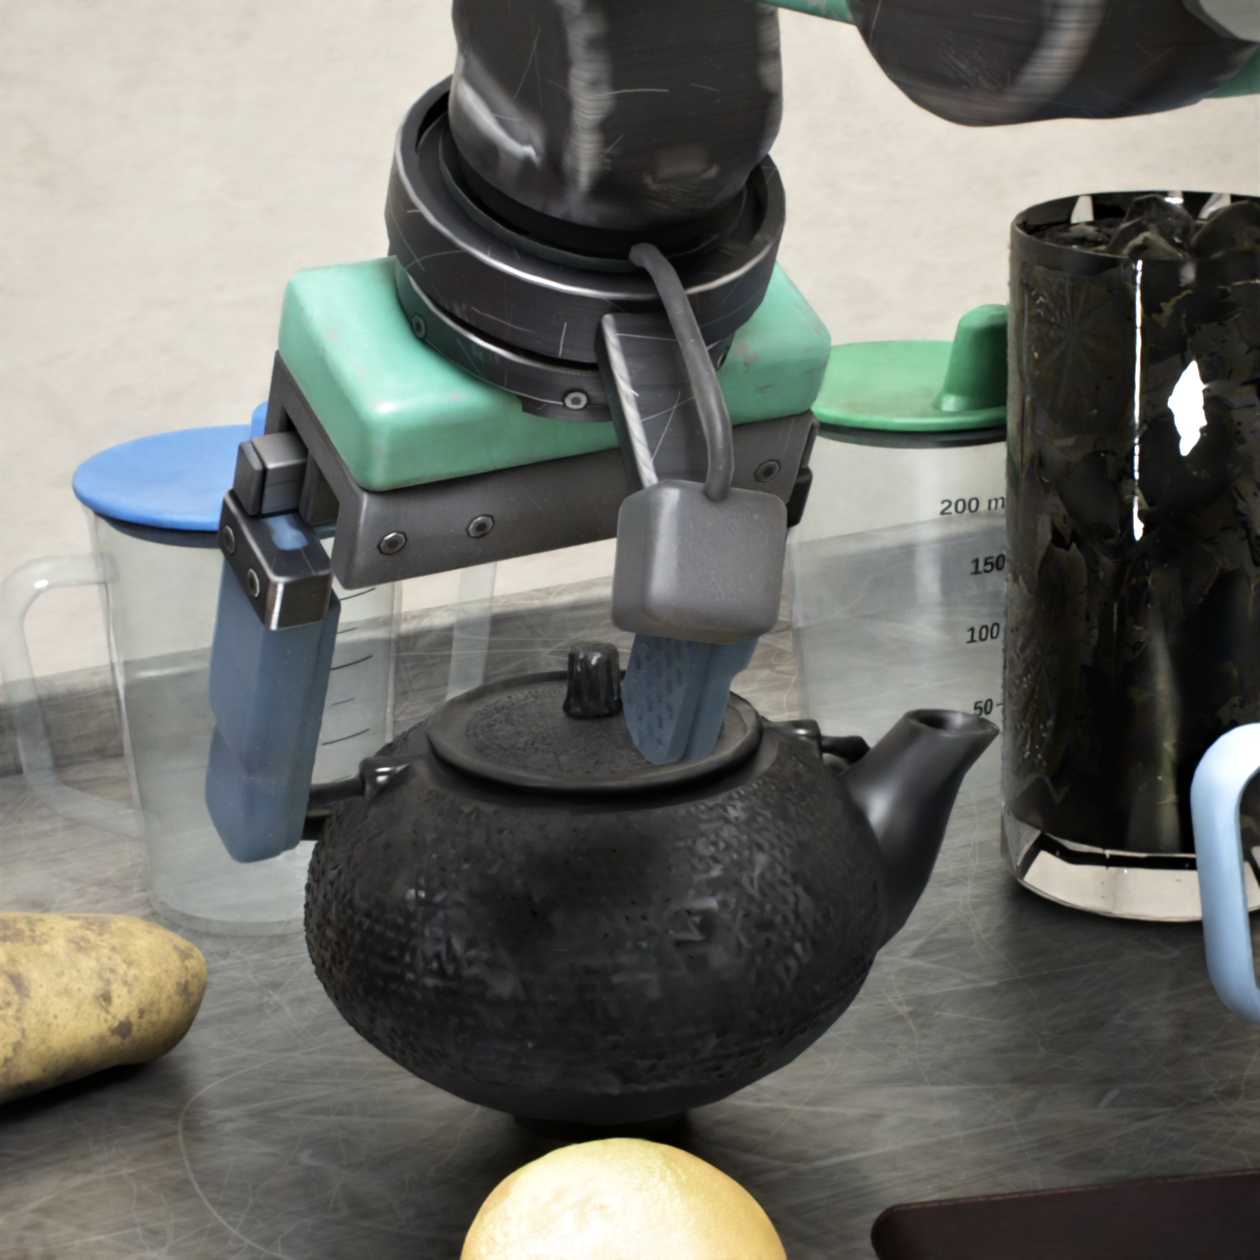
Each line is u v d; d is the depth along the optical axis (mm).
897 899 711
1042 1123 716
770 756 694
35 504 975
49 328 964
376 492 526
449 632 956
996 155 1101
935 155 1090
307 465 541
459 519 538
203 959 745
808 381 551
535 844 664
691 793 675
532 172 501
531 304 507
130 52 954
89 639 994
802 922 672
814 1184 692
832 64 1063
